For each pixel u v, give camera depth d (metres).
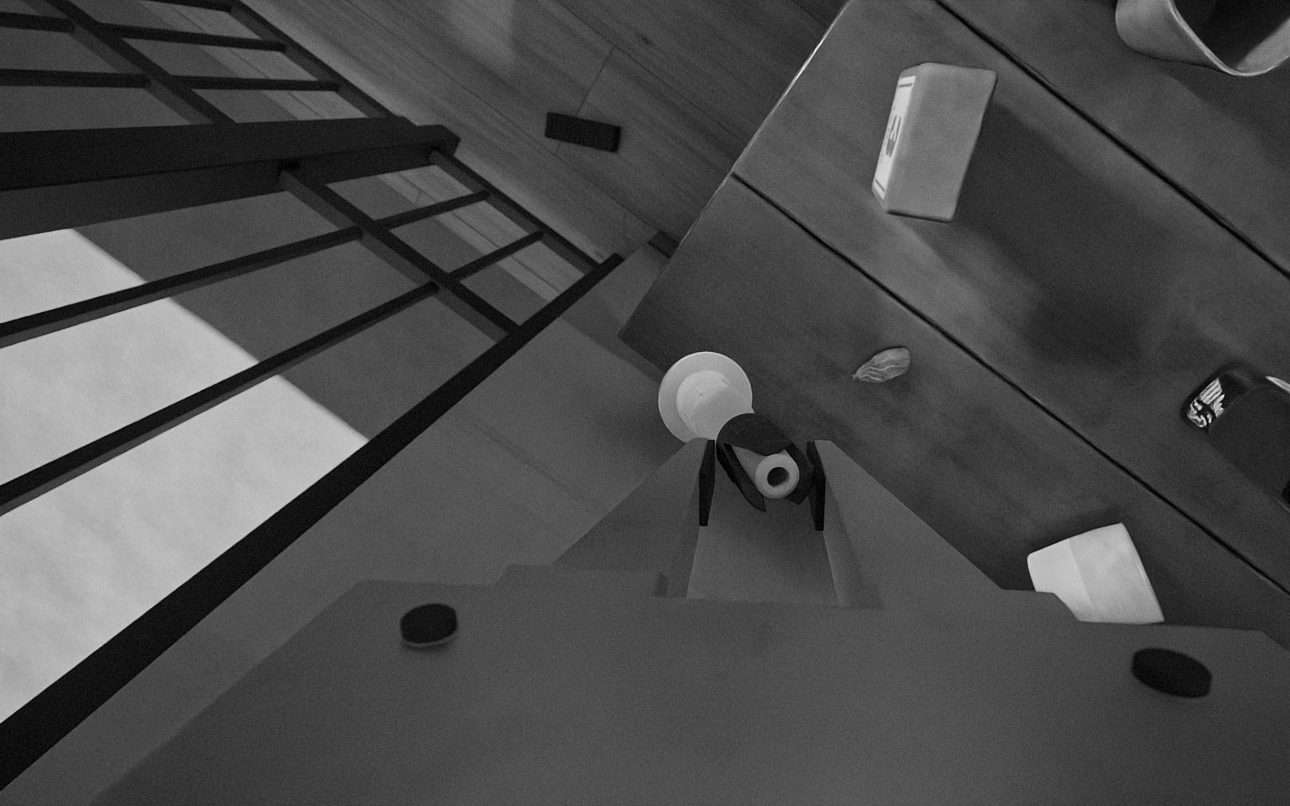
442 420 0.519
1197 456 0.463
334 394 1.536
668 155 1.194
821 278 0.472
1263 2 0.339
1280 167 0.395
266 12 1.251
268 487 1.681
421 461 0.474
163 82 0.845
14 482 0.410
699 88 1.145
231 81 0.959
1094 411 0.466
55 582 2.024
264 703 0.066
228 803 0.054
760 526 0.671
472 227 1.321
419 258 0.877
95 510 1.845
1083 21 0.389
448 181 1.296
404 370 1.474
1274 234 0.407
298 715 0.064
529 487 0.519
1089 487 0.486
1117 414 0.464
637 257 1.071
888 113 0.426
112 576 1.959
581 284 1.072
